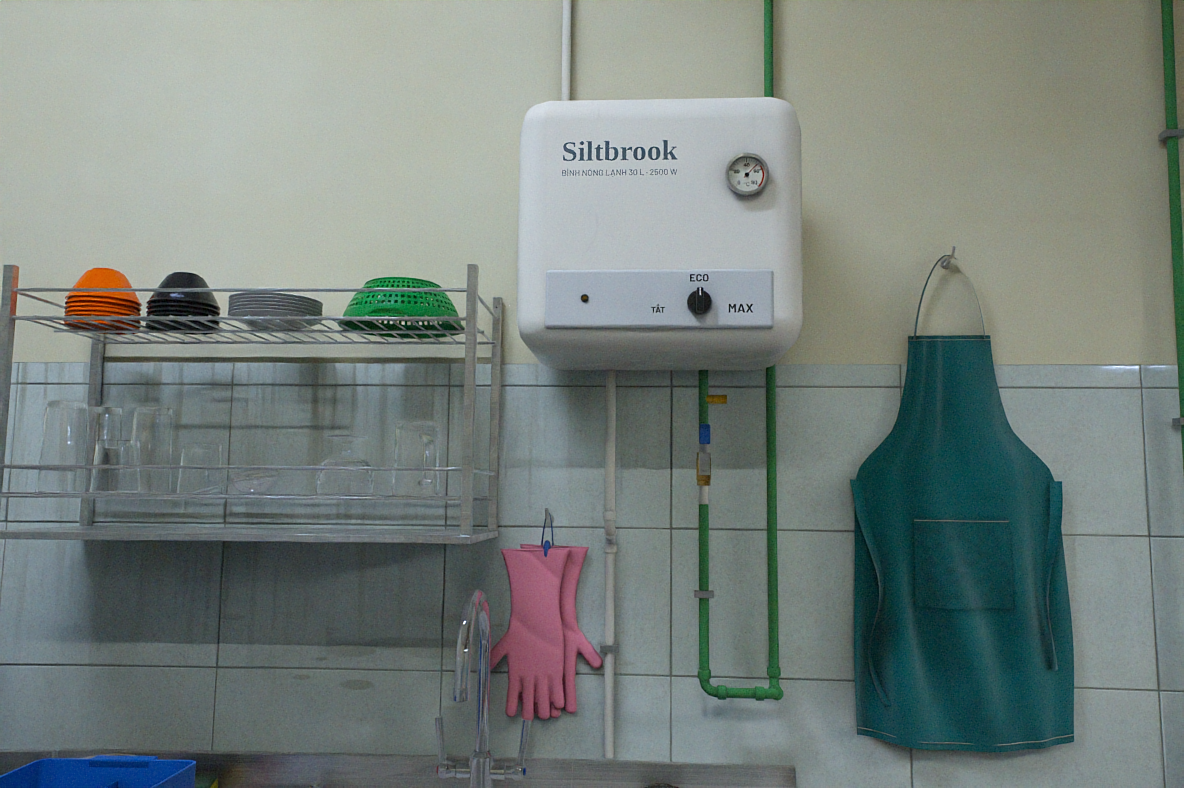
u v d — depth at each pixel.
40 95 1.805
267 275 1.741
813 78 1.717
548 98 1.744
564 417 1.680
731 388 1.667
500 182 1.733
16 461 1.733
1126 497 1.607
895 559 1.584
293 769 1.628
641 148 1.413
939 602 1.563
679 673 1.621
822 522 1.633
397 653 1.654
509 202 1.728
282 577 1.681
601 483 1.664
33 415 1.740
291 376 1.718
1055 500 1.594
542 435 1.679
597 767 1.597
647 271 1.390
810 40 1.725
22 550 1.715
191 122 1.781
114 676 1.681
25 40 1.819
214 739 1.658
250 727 1.656
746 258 1.386
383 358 1.711
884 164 1.692
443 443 1.688
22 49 1.817
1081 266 1.652
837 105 1.709
